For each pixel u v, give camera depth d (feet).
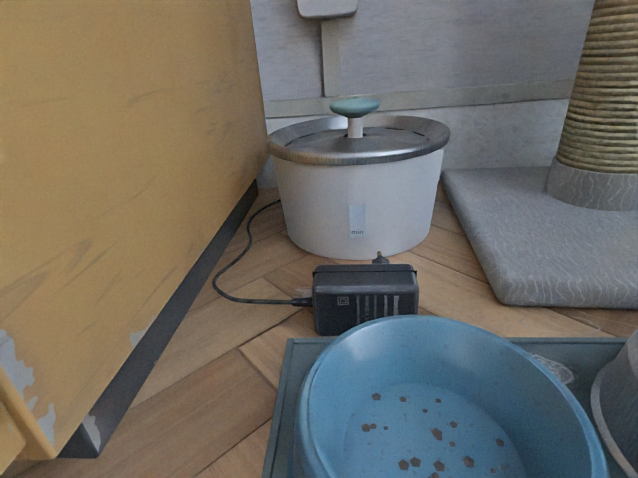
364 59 1.579
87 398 0.528
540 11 1.453
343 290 0.796
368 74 1.604
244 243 1.321
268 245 1.294
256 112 1.491
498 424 0.620
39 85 0.461
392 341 0.692
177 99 0.818
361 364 0.673
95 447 0.636
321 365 0.606
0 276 0.405
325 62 1.567
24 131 0.438
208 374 0.793
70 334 0.499
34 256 0.447
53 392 0.471
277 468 0.600
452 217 1.388
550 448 0.520
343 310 0.818
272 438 0.639
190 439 0.663
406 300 0.791
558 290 0.867
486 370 0.641
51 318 0.469
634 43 0.991
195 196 0.896
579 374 0.721
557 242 1.023
